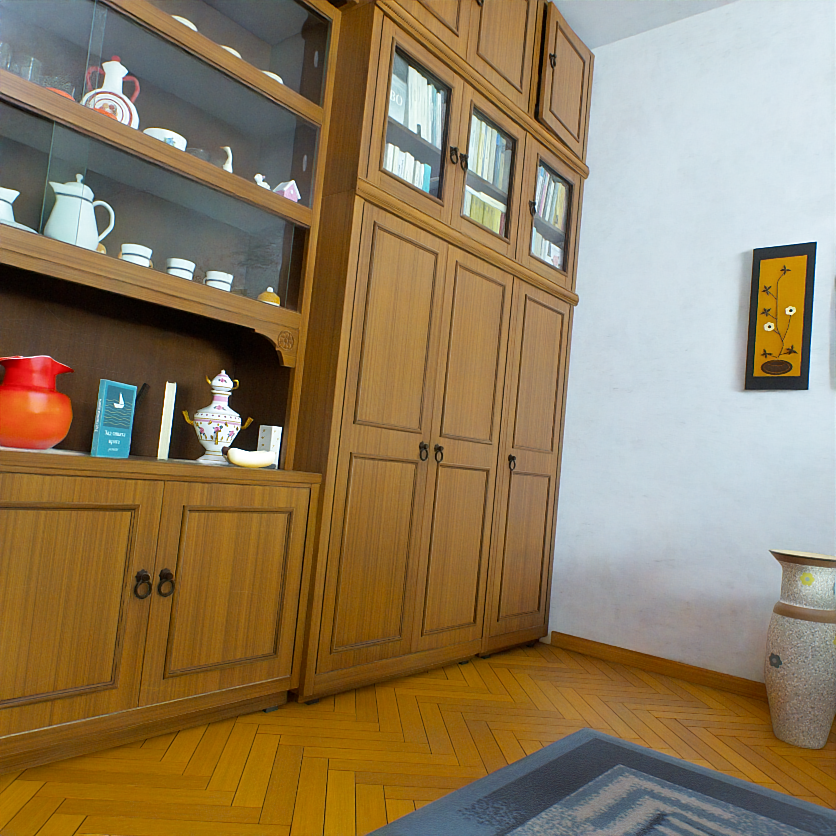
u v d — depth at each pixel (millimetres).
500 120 2530
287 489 1852
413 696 2102
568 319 2964
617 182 2981
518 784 1553
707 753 1868
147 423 1998
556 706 2137
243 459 1800
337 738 1730
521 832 1344
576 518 2925
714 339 2652
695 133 2790
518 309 2660
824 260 2445
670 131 2857
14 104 1444
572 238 2970
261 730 1734
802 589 2020
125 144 1610
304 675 1893
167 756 1540
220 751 1592
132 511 1521
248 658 1768
